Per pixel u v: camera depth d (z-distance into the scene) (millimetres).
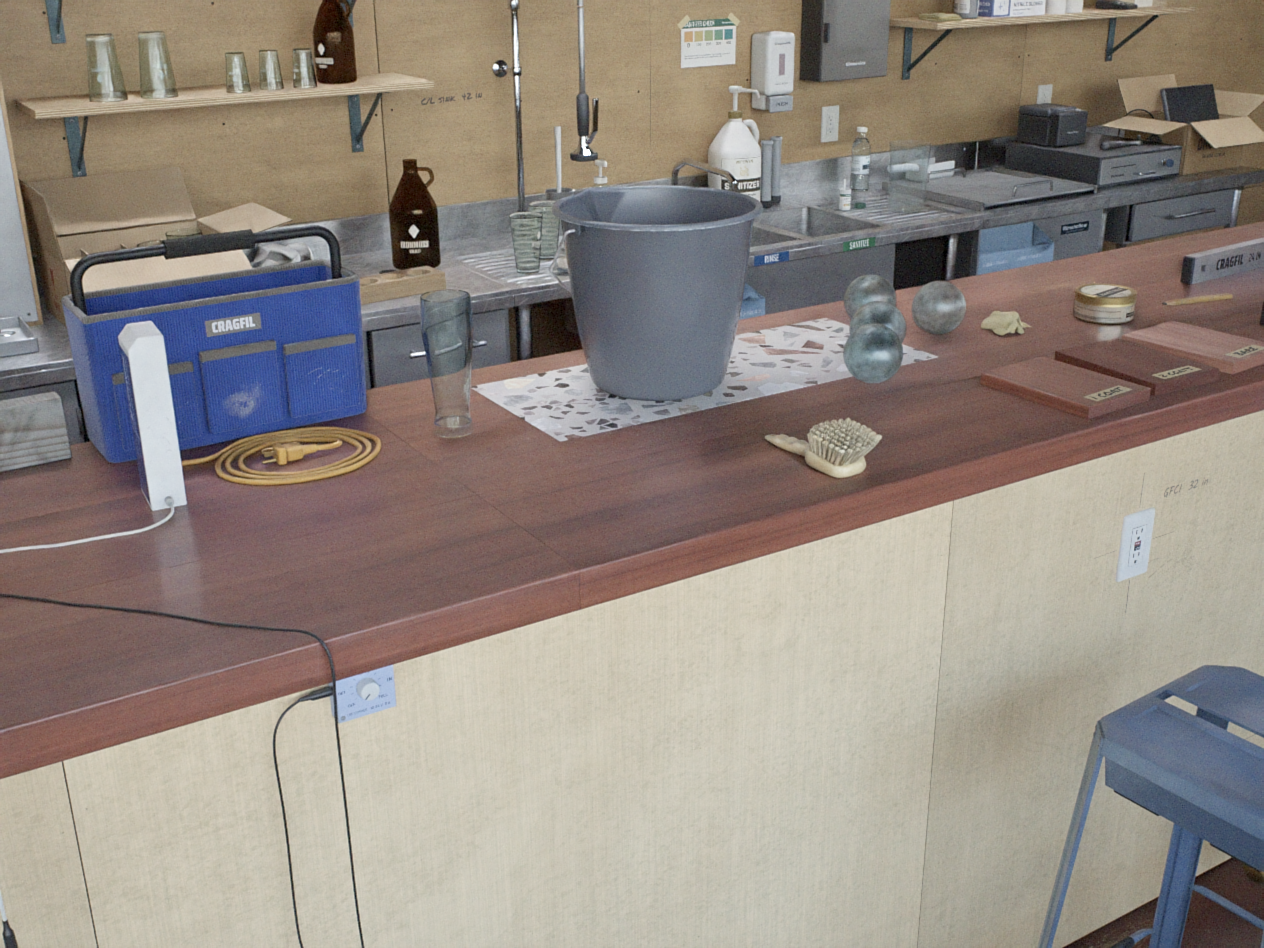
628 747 1800
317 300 1920
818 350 2282
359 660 1415
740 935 2035
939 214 4246
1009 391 2065
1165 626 2375
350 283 1939
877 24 4391
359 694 1521
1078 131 4702
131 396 1666
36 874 1419
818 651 1935
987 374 2095
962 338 2340
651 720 1807
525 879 1777
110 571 1538
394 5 3675
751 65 4312
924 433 1914
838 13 4299
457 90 3842
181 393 1844
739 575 1810
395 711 1591
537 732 1712
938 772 2165
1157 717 1848
